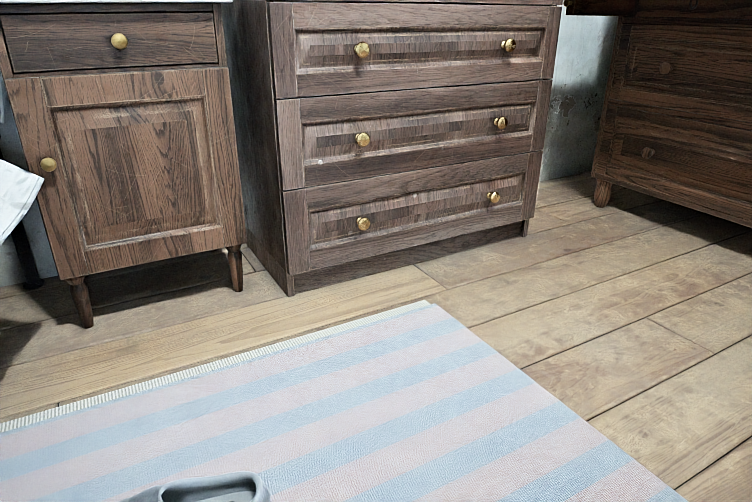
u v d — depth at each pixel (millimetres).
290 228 1210
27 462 810
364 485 777
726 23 1390
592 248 1577
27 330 1162
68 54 943
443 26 1210
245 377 1008
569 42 1998
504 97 1378
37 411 924
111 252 1097
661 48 1566
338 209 1264
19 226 1277
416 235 1406
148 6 980
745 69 1371
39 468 800
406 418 907
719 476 794
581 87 2122
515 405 937
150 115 1039
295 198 1187
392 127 1245
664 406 940
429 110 1278
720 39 1409
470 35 1261
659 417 914
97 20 945
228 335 1148
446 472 799
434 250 1502
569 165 2261
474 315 1227
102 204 1054
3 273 1338
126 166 1050
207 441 856
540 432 876
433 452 836
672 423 901
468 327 1184
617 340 1133
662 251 1558
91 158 1012
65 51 939
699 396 964
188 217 1154
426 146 1316
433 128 1304
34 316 1216
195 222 1170
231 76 1356
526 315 1227
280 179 1165
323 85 1120
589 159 2310
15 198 848
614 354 1086
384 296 1308
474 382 996
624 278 1398
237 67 1288
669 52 1545
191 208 1147
